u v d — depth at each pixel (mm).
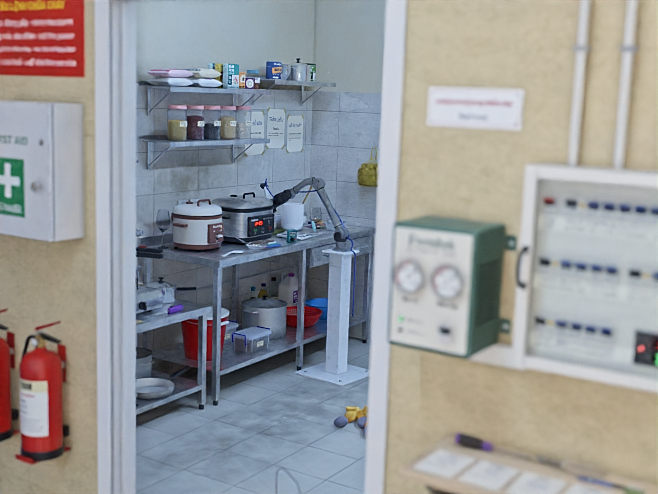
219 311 5122
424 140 2445
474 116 2357
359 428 4932
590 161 2216
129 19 3074
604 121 2186
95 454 3293
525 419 2388
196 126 5385
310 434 4818
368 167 6410
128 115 3107
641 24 2114
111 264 3152
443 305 2252
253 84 5747
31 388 3183
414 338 2307
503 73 2306
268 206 5770
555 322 2244
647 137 2138
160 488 4099
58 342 3172
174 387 5034
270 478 4249
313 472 4334
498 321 2381
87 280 3205
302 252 5788
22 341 3434
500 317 2391
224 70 5527
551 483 2203
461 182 2403
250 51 6048
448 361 2488
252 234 5580
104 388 3215
